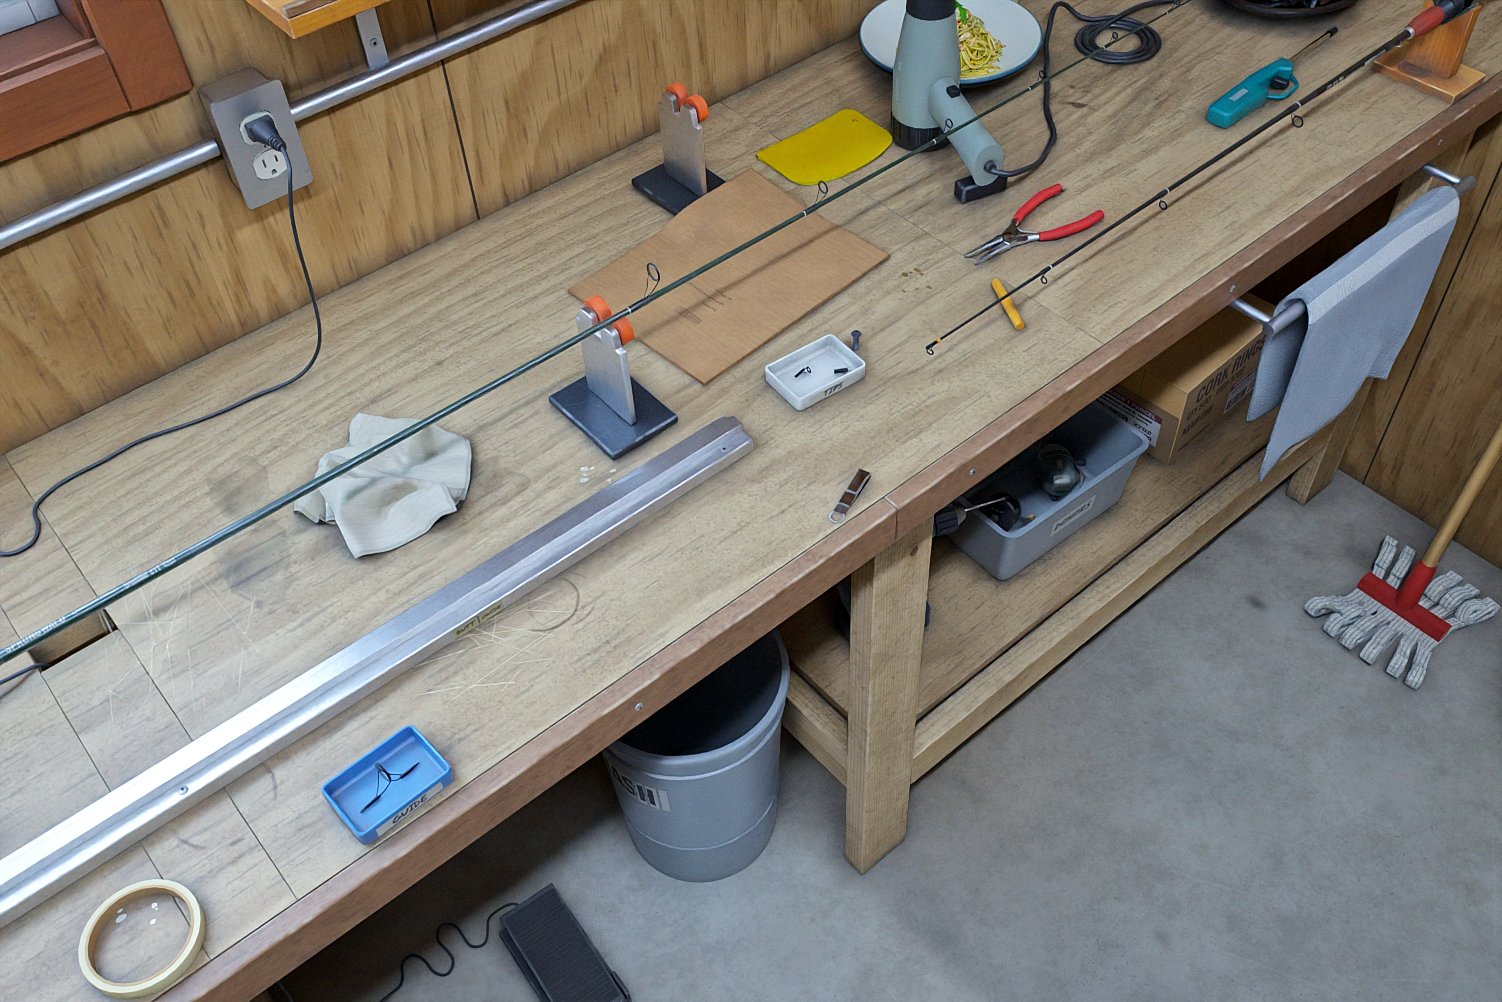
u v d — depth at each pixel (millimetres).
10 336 1280
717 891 1966
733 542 1227
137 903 1015
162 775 1058
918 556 1496
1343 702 2135
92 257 1290
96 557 1245
